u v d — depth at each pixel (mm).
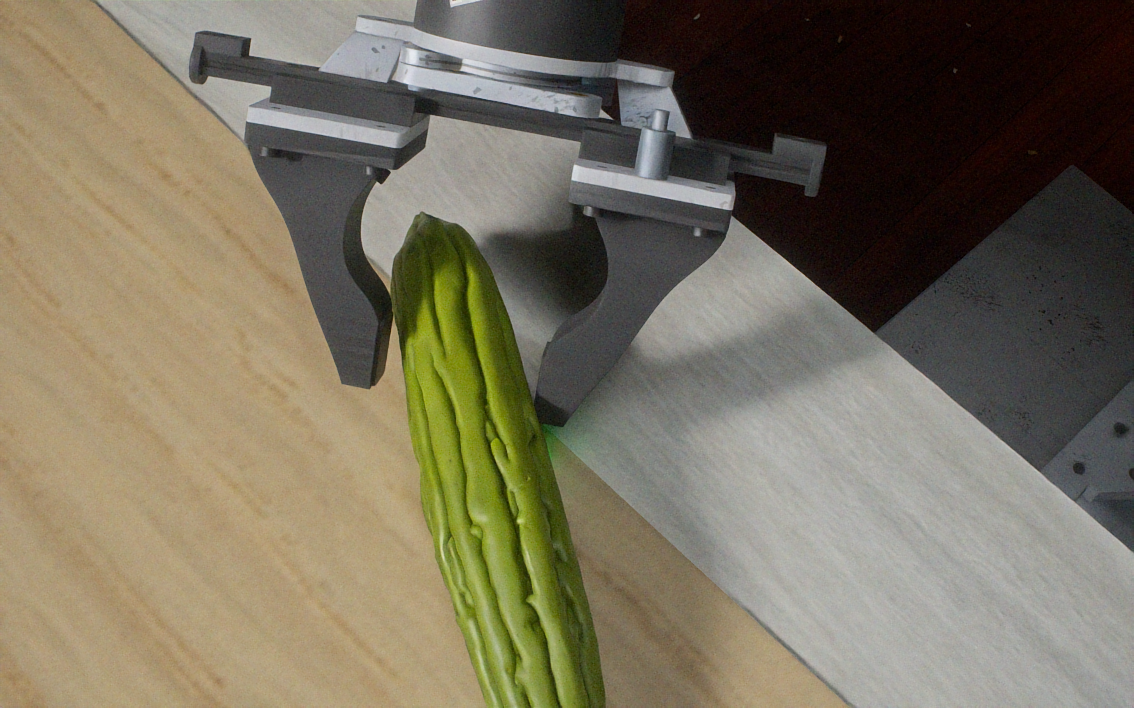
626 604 461
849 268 1456
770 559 472
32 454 478
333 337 463
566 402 463
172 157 539
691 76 1568
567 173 544
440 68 434
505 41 421
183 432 484
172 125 546
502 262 524
